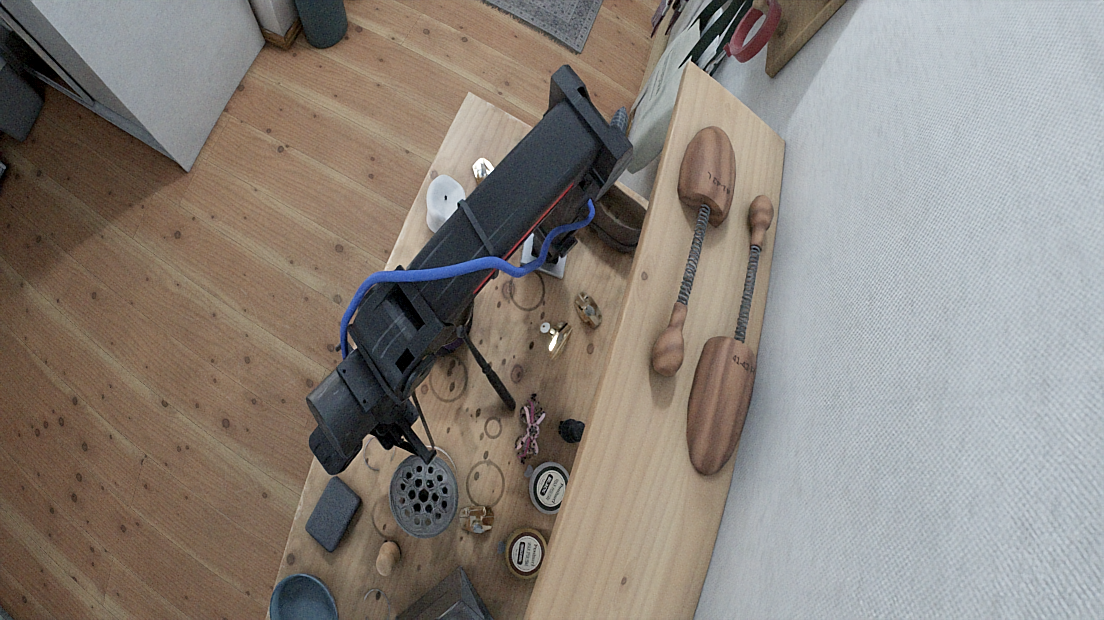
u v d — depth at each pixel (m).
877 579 0.199
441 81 1.566
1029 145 0.158
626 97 1.789
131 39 0.775
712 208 0.394
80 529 0.949
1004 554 0.129
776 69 0.540
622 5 1.884
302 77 1.415
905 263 0.251
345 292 1.364
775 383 0.369
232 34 1.183
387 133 1.479
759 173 0.449
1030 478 0.128
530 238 0.765
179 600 1.042
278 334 1.281
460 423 0.699
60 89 1.021
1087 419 0.106
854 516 0.234
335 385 0.339
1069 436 0.113
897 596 0.181
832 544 0.243
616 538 0.343
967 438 0.170
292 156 1.369
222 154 1.291
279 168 1.350
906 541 0.189
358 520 0.630
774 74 0.549
